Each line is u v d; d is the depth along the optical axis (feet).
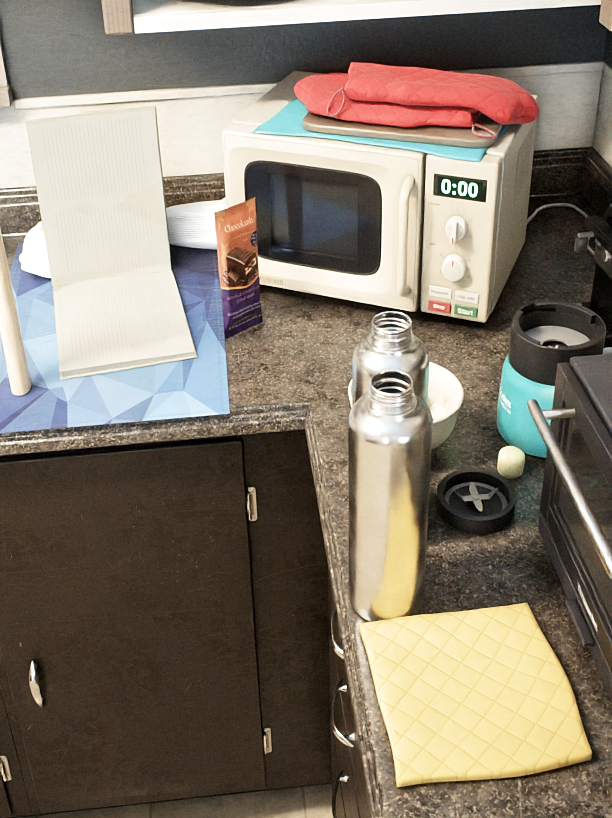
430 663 3.411
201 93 5.982
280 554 5.286
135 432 4.684
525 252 5.886
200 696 5.718
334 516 4.071
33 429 4.617
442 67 6.079
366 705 3.315
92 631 5.390
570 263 5.758
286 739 6.019
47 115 5.979
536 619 3.594
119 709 5.708
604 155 6.237
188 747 5.924
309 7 4.911
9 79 5.873
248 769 6.073
